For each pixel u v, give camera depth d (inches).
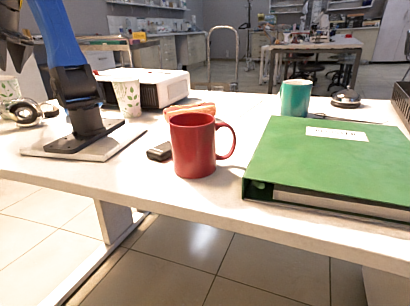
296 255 49.94
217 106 34.70
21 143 24.66
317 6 270.30
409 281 27.37
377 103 34.13
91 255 49.08
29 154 22.09
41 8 20.57
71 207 65.03
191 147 17.10
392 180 15.07
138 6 216.60
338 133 21.41
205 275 46.34
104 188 17.41
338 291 43.36
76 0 165.48
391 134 21.30
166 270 47.50
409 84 33.07
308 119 24.59
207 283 44.92
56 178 18.75
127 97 29.79
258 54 298.65
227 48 331.46
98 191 17.53
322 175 15.47
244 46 323.34
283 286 44.18
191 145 17.04
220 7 315.72
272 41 182.48
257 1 299.59
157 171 19.28
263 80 211.24
